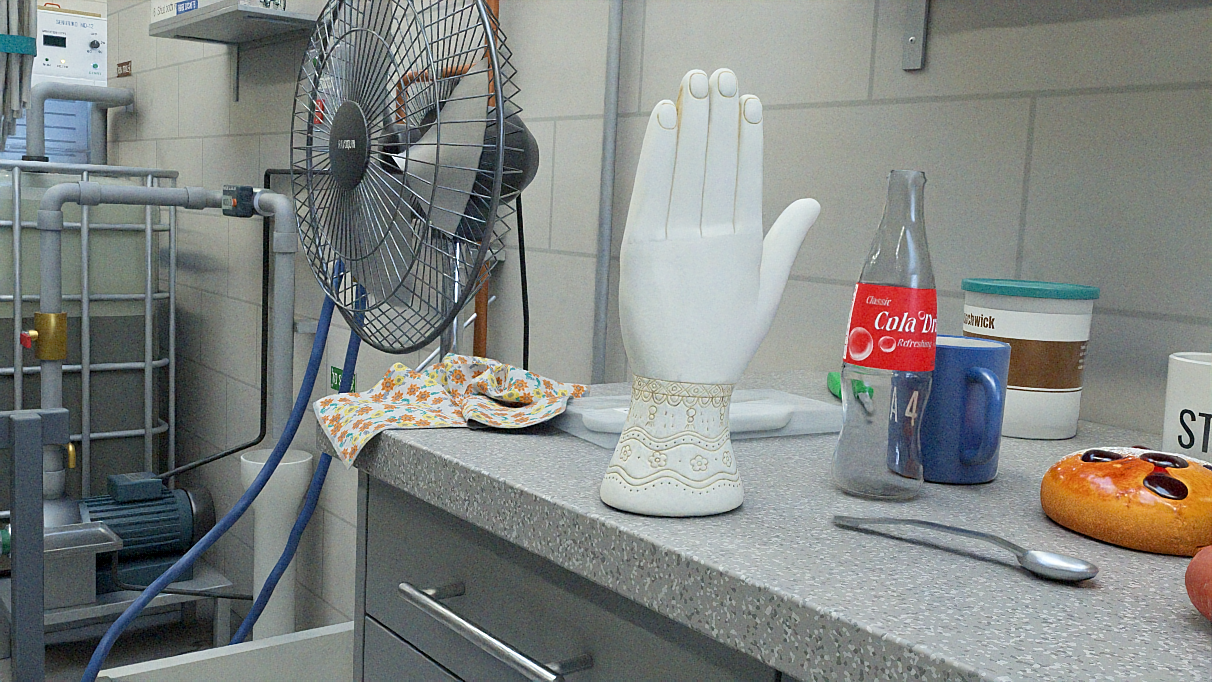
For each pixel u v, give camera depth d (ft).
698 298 2.183
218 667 6.735
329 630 7.209
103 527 8.129
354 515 7.722
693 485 2.173
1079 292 3.110
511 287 6.095
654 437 2.183
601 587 2.371
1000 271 3.760
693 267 2.181
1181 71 3.275
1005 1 3.714
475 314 6.132
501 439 2.816
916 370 2.348
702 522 2.156
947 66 3.896
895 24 4.062
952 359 2.524
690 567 1.951
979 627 1.667
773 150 4.551
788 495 2.397
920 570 1.926
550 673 2.298
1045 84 3.611
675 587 1.984
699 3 4.864
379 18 4.183
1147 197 3.365
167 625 9.292
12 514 4.245
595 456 2.678
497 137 3.562
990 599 1.795
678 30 4.976
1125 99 3.408
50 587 7.957
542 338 5.879
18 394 8.662
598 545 2.157
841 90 4.266
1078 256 3.542
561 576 2.485
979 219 3.816
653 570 2.030
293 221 7.847
